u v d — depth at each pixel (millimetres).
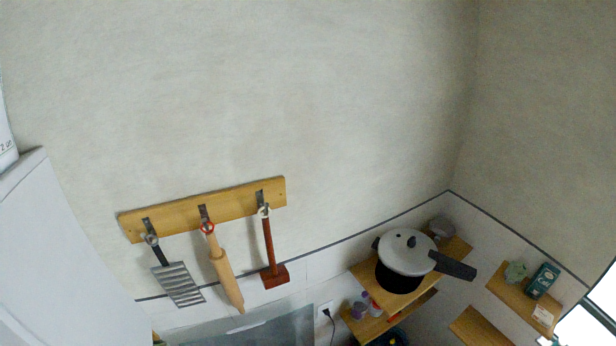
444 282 1078
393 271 660
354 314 945
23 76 161
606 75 232
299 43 410
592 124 332
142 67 298
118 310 357
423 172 809
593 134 334
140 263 437
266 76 412
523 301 519
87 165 304
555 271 445
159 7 265
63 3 158
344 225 712
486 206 812
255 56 385
